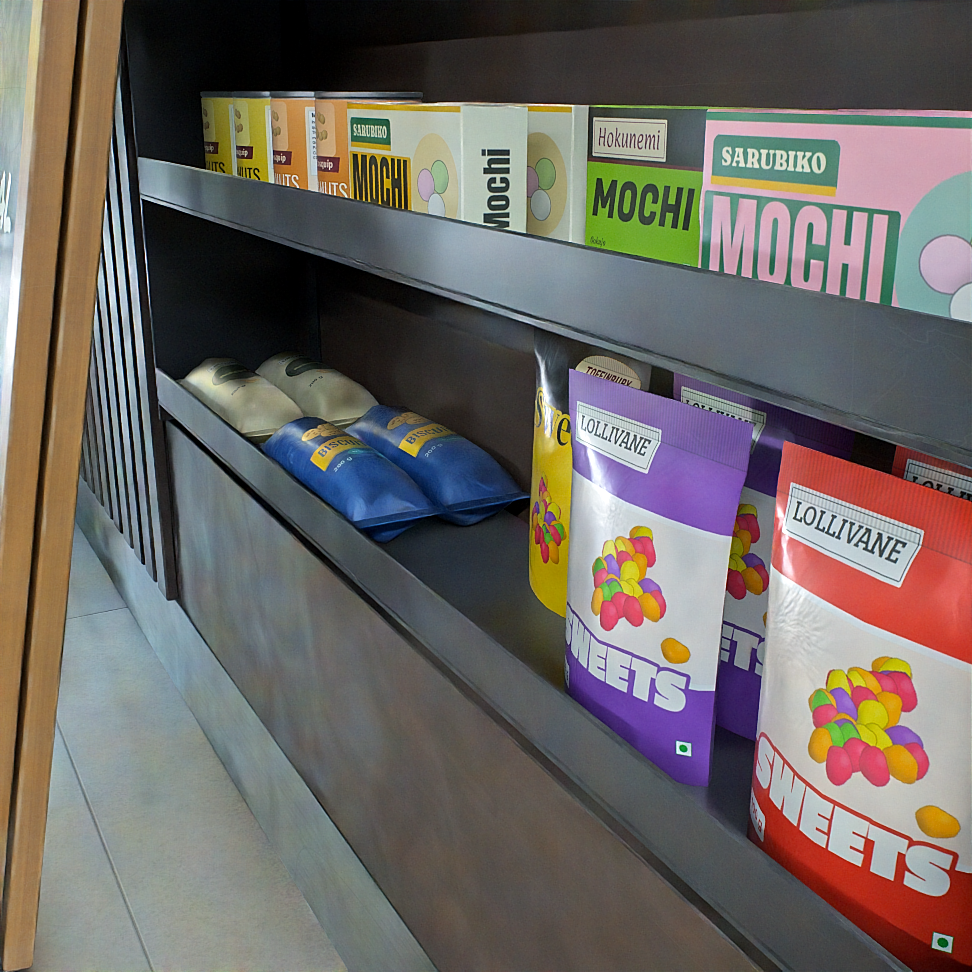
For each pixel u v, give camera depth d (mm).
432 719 603
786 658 382
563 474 585
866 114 311
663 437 445
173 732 1096
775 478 461
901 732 342
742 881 375
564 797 489
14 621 723
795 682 377
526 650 566
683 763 454
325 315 998
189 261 1001
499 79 687
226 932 835
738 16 503
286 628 810
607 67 592
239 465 824
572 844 489
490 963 584
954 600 331
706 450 426
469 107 505
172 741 1081
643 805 420
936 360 276
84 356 699
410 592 583
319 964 805
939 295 299
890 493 352
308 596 755
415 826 648
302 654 786
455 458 713
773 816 390
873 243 315
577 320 411
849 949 334
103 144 670
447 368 806
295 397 917
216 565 960
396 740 654
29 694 742
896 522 351
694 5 527
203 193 801
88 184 672
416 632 585
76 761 1047
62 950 816
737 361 339
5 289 766
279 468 744
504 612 607
